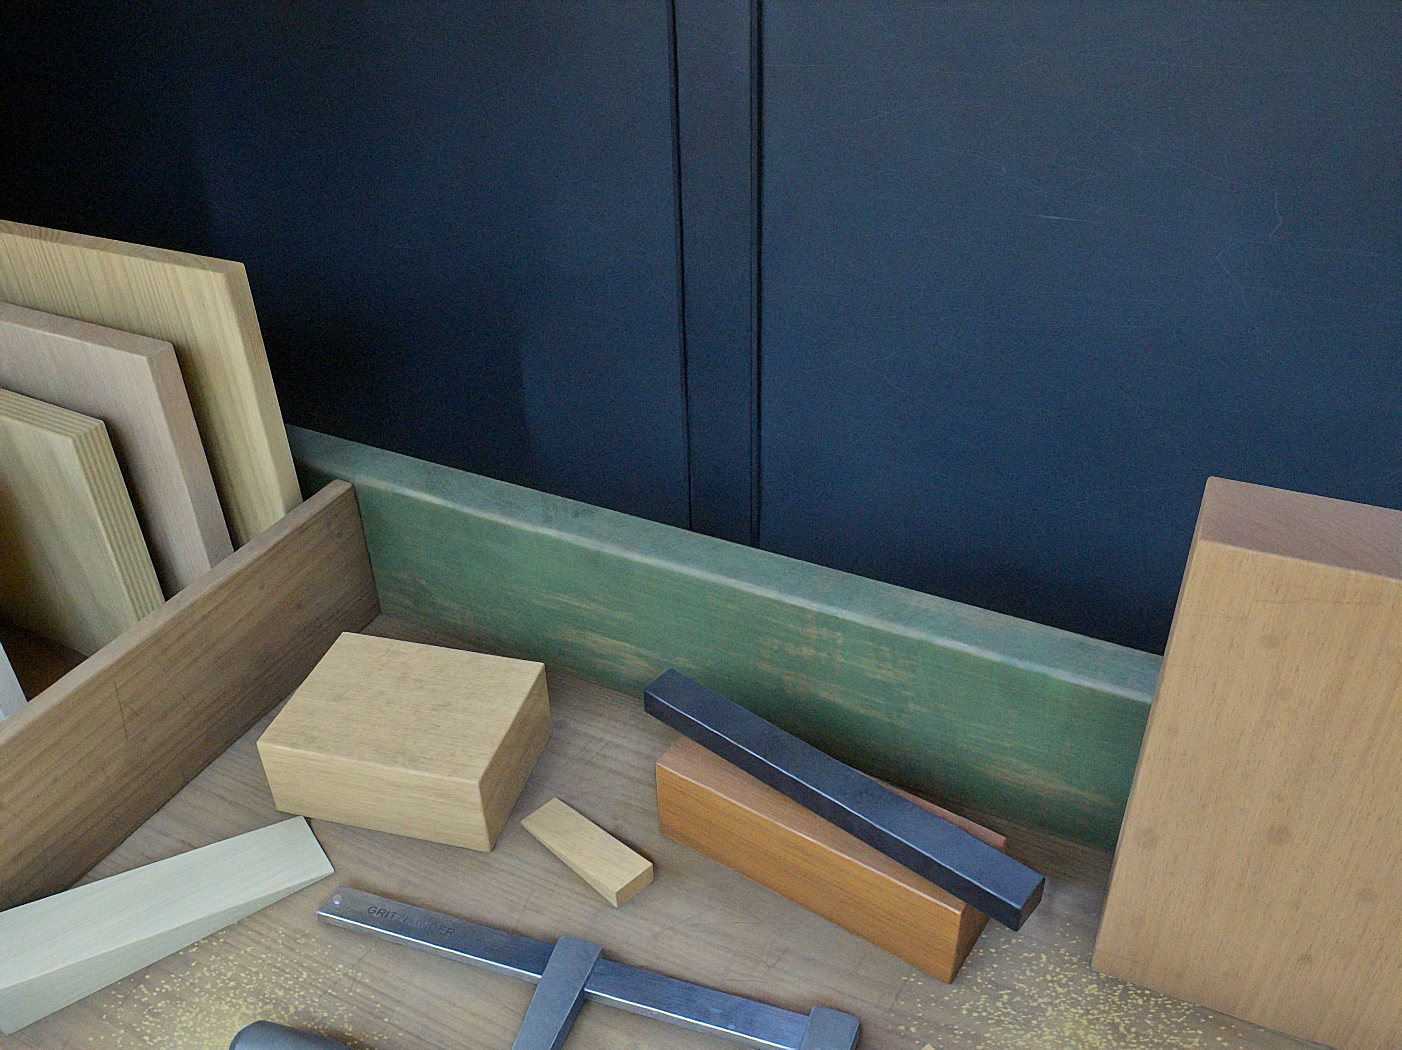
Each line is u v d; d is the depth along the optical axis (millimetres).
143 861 606
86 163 1000
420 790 591
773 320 778
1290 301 630
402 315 926
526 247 838
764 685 645
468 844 605
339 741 602
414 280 901
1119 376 693
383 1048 518
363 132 851
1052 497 753
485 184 826
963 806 623
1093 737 563
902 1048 513
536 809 628
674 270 793
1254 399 665
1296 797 448
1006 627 582
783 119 705
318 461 726
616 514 671
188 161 945
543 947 547
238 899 573
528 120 784
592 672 704
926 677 590
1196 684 440
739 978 543
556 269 836
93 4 904
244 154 914
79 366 645
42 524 679
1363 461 655
